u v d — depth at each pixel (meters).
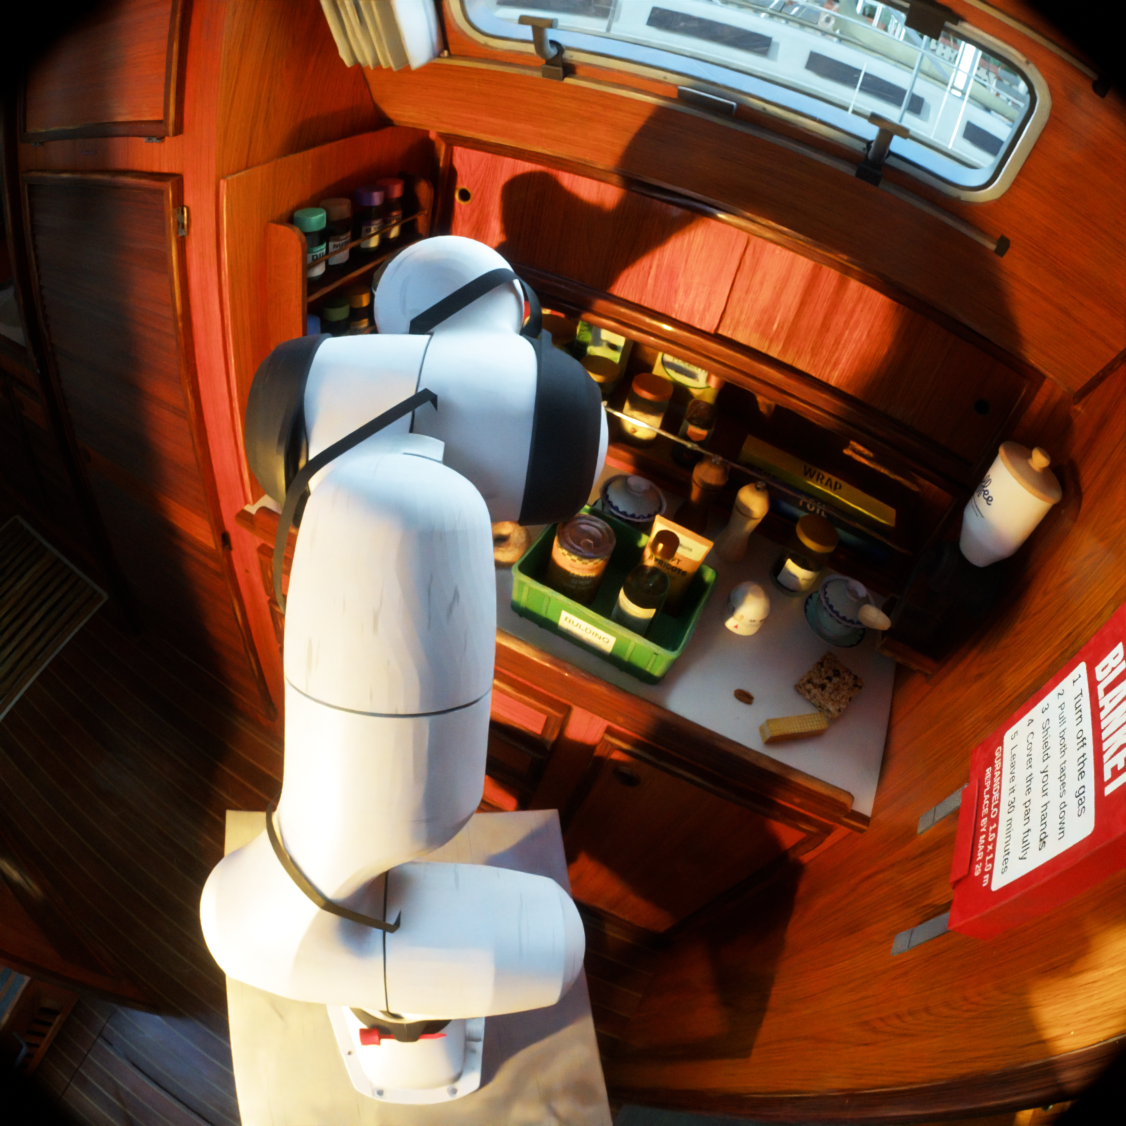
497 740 1.044
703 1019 0.935
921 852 0.624
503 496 0.378
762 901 1.036
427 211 0.903
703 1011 0.960
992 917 0.390
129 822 1.385
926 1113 0.315
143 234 0.688
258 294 0.752
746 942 0.987
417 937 0.351
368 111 0.764
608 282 0.965
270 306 0.781
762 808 0.861
